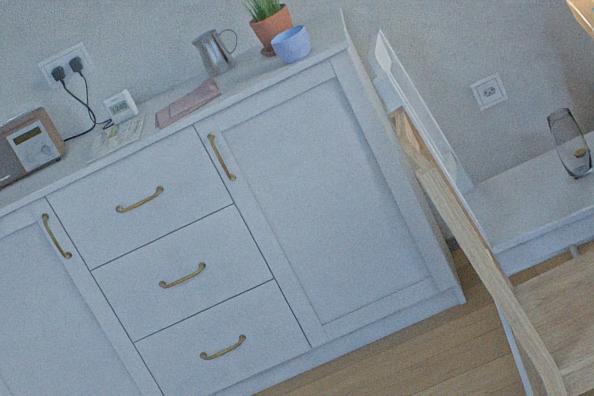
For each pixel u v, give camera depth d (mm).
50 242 3990
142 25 4125
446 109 4245
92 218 3958
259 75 3838
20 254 4014
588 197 3208
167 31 4133
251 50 4118
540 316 2850
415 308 4126
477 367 3759
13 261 4023
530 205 3317
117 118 4096
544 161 3495
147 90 4211
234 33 4039
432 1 4101
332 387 4049
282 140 3870
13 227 3969
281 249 4005
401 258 4029
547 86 4216
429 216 4142
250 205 3945
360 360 4110
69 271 4030
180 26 4127
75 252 4004
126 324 4106
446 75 4198
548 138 4288
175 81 4200
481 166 4326
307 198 3945
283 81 3788
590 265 2933
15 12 4106
